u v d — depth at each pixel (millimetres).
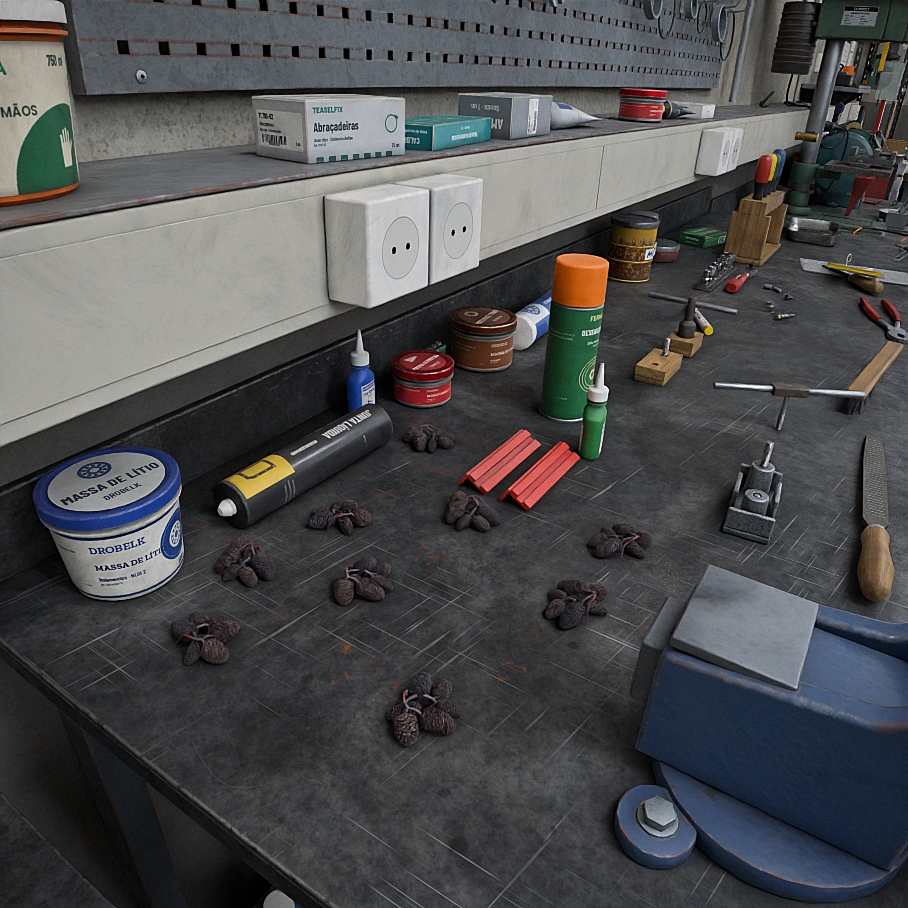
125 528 522
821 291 1461
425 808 416
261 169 521
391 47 770
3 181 369
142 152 581
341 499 705
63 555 542
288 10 638
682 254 1695
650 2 1265
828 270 1617
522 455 779
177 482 560
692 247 1769
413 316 982
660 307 1308
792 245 1852
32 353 378
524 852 393
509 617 564
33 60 360
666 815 392
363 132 581
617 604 582
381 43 755
